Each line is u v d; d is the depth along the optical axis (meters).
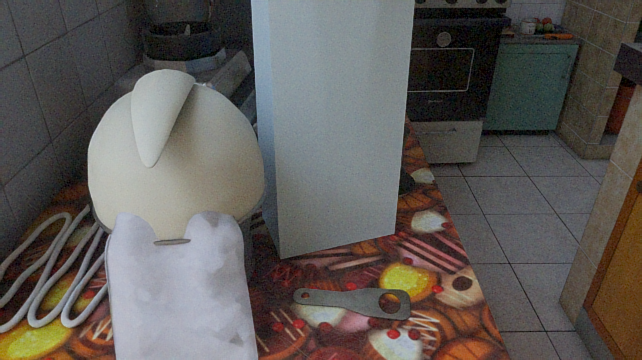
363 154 0.443
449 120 2.209
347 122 0.421
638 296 1.173
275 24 0.362
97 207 0.355
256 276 0.451
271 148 0.469
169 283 0.349
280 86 0.387
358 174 0.453
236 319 0.358
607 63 2.203
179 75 0.350
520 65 2.409
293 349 0.378
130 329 0.355
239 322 0.360
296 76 0.386
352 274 0.454
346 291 0.432
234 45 0.813
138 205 0.331
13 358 0.368
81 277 0.442
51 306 0.416
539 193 2.143
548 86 2.469
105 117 0.349
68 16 0.638
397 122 0.443
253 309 0.415
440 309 0.416
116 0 0.794
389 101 0.428
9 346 0.378
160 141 0.303
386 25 0.390
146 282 0.345
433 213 0.543
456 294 0.432
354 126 0.425
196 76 0.574
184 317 0.354
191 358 0.364
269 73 0.432
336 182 0.448
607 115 2.301
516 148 2.528
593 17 2.313
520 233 1.886
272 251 0.483
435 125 2.204
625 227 1.223
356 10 0.373
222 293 0.352
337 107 0.410
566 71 2.431
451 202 2.075
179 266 0.347
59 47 0.616
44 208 0.581
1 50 0.501
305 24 0.366
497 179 2.248
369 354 0.374
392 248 0.488
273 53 0.373
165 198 0.329
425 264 0.467
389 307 0.418
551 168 2.343
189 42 0.567
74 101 0.655
